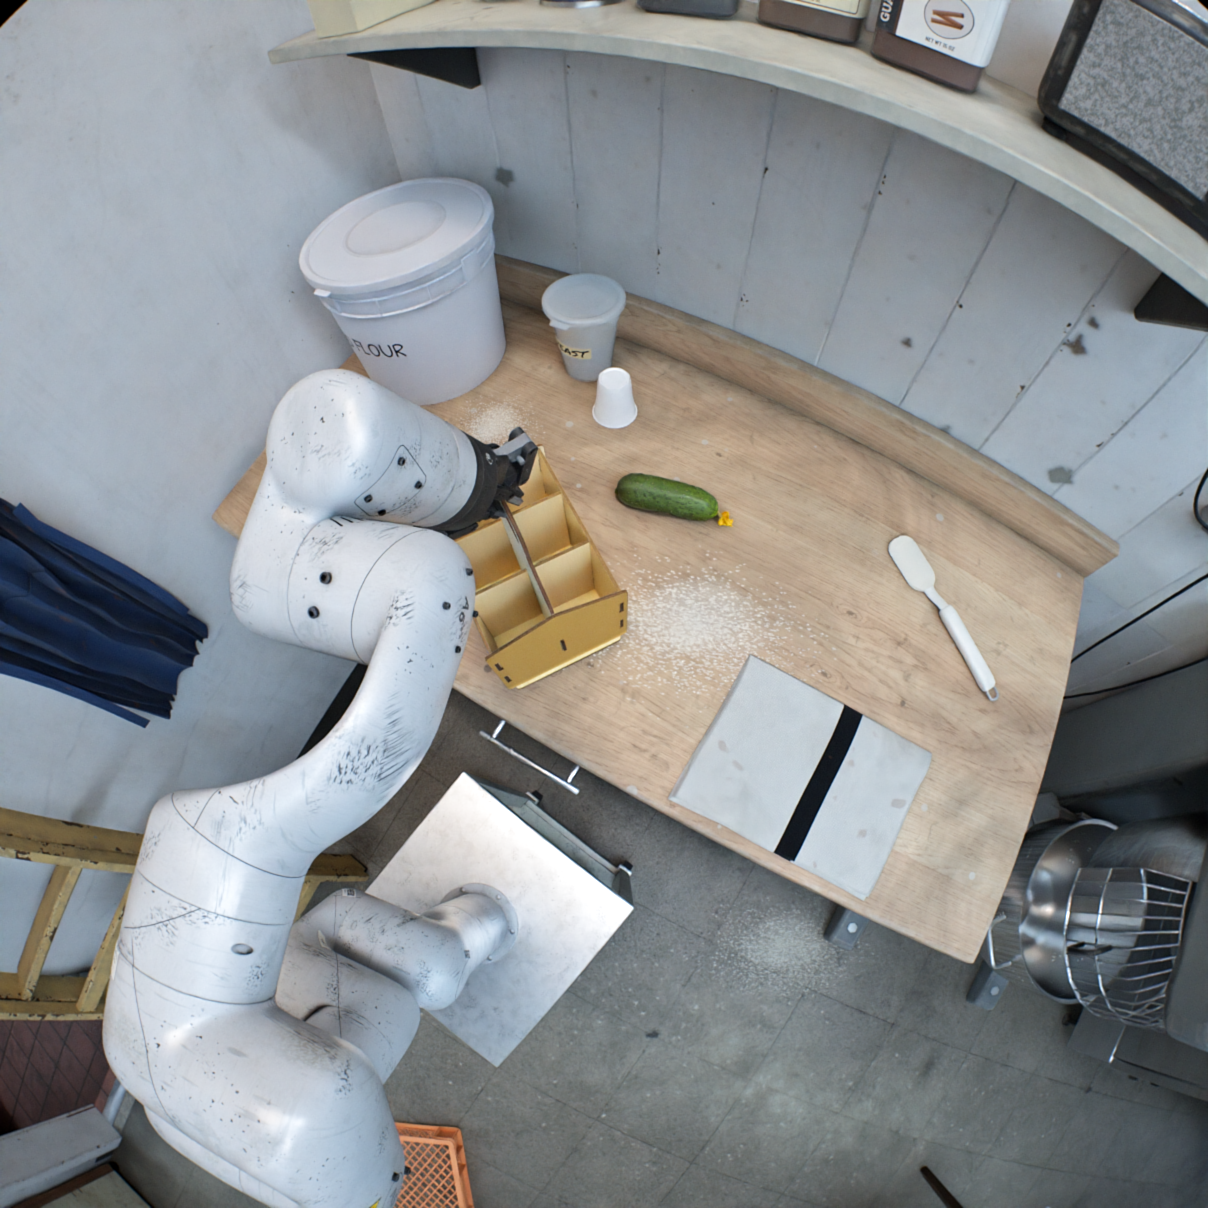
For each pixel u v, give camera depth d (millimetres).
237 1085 155
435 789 1521
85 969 849
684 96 508
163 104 392
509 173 727
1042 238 431
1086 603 830
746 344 804
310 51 376
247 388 802
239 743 1193
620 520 799
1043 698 694
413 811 1500
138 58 319
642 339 904
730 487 816
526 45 326
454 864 802
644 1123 1183
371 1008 388
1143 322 421
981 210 451
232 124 495
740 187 593
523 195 759
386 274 629
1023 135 254
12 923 634
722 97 489
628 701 711
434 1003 477
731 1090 1212
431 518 360
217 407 765
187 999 171
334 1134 163
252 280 693
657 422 860
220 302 665
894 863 629
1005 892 897
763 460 833
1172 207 246
